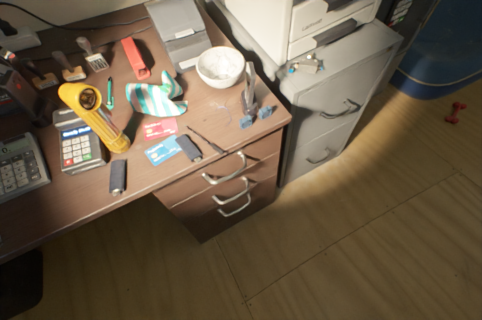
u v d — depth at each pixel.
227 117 0.721
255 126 0.701
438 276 1.172
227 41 0.876
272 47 0.807
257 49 0.880
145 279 1.213
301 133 1.010
